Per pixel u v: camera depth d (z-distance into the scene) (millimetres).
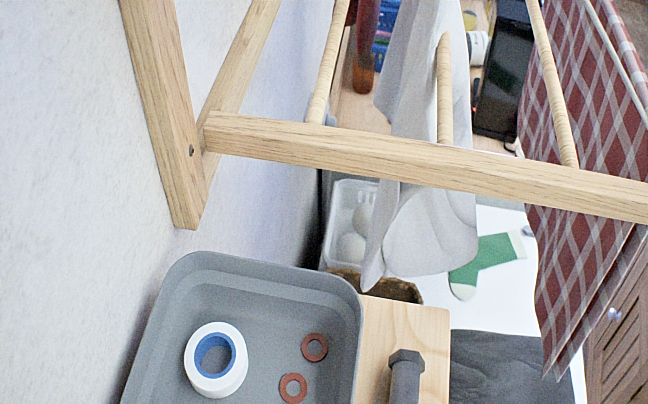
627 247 471
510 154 1230
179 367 356
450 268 723
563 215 644
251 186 651
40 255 236
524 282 1070
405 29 805
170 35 316
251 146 390
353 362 333
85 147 269
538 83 803
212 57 456
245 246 653
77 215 268
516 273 1084
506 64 1109
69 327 268
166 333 348
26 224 223
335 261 1017
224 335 360
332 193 1222
